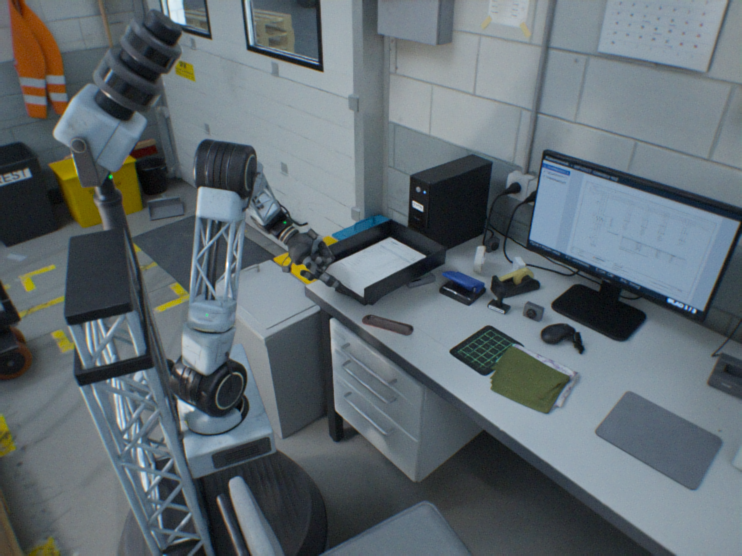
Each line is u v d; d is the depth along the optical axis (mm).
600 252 1536
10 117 3491
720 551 1011
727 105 1334
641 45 1424
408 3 1875
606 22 1469
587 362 1450
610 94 1549
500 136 1896
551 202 1587
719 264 1312
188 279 3096
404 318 1611
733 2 1243
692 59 1344
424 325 1584
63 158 3815
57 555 1757
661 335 1540
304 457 2090
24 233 3439
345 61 2275
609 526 1842
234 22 2816
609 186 1439
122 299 954
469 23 1816
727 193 1411
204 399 1218
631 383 1384
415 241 1809
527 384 1359
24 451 2105
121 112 1059
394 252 1787
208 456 1260
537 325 1581
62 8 3428
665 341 1519
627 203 1422
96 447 2125
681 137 1446
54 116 3663
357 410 1786
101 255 1077
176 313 2841
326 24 2277
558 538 1809
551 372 1383
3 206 3282
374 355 1643
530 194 1804
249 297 1986
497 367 1416
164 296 2967
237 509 944
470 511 1896
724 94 1330
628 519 1071
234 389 1265
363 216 2504
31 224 3446
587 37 1536
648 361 1451
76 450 2112
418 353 1484
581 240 1565
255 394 1402
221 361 1236
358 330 1596
